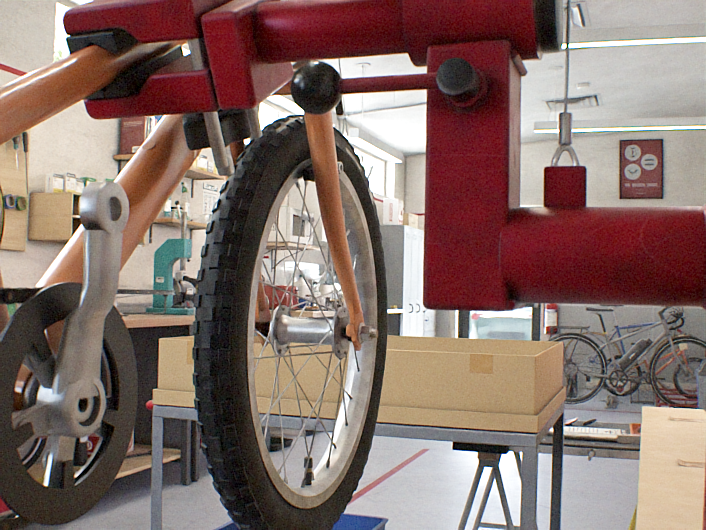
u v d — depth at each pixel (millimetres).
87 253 424
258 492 730
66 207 4157
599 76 7357
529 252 449
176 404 1972
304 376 1877
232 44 506
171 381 1989
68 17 531
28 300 410
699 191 9563
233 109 529
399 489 4613
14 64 4103
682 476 1287
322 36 505
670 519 1033
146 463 4306
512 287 459
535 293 458
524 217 459
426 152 474
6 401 395
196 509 4077
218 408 685
